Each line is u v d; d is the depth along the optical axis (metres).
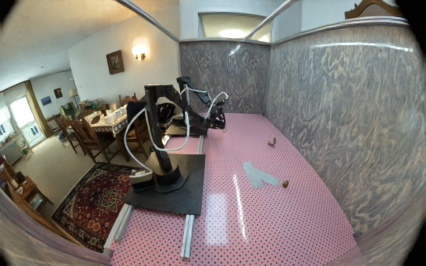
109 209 1.019
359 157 0.290
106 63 1.856
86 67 1.853
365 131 0.262
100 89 2.190
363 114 0.266
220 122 0.673
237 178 0.595
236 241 0.335
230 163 0.696
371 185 0.208
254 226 0.376
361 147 0.282
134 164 1.705
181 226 0.389
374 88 0.190
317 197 0.429
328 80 0.444
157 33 1.594
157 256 0.285
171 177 0.498
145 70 1.985
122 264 0.236
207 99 0.811
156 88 0.322
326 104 0.488
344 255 0.153
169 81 2.108
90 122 1.449
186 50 1.088
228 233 0.363
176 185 0.512
